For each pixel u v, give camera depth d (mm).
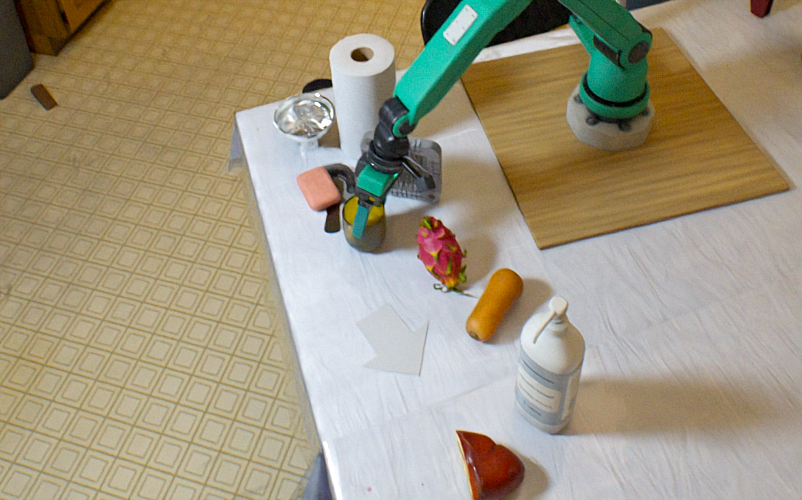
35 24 3038
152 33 3216
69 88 2984
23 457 1969
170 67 3055
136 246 2434
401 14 3258
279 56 3084
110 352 2173
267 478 1914
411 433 1246
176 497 1888
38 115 2880
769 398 1270
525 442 1230
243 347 2172
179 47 3144
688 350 1335
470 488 1161
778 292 1410
